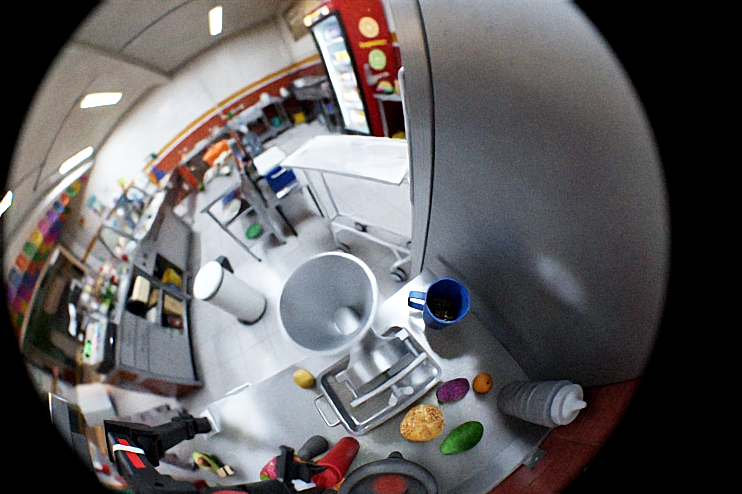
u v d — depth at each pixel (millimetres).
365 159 870
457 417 271
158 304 1433
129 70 838
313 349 210
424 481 143
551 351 193
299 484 240
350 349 305
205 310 1811
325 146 1081
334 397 376
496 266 293
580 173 85
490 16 61
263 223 1934
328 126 3292
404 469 172
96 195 2452
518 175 169
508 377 273
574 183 97
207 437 339
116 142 2279
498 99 133
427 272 508
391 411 310
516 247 228
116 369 574
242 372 1302
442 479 176
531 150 134
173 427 218
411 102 256
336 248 1663
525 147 139
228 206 1707
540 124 105
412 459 240
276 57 3315
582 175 83
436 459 220
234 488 81
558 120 81
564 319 157
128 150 2623
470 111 178
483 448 191
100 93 753
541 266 189
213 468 254
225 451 315
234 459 297
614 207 52
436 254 490
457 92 174
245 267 1990
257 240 1808
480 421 240
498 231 252
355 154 923
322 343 242
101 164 2224
